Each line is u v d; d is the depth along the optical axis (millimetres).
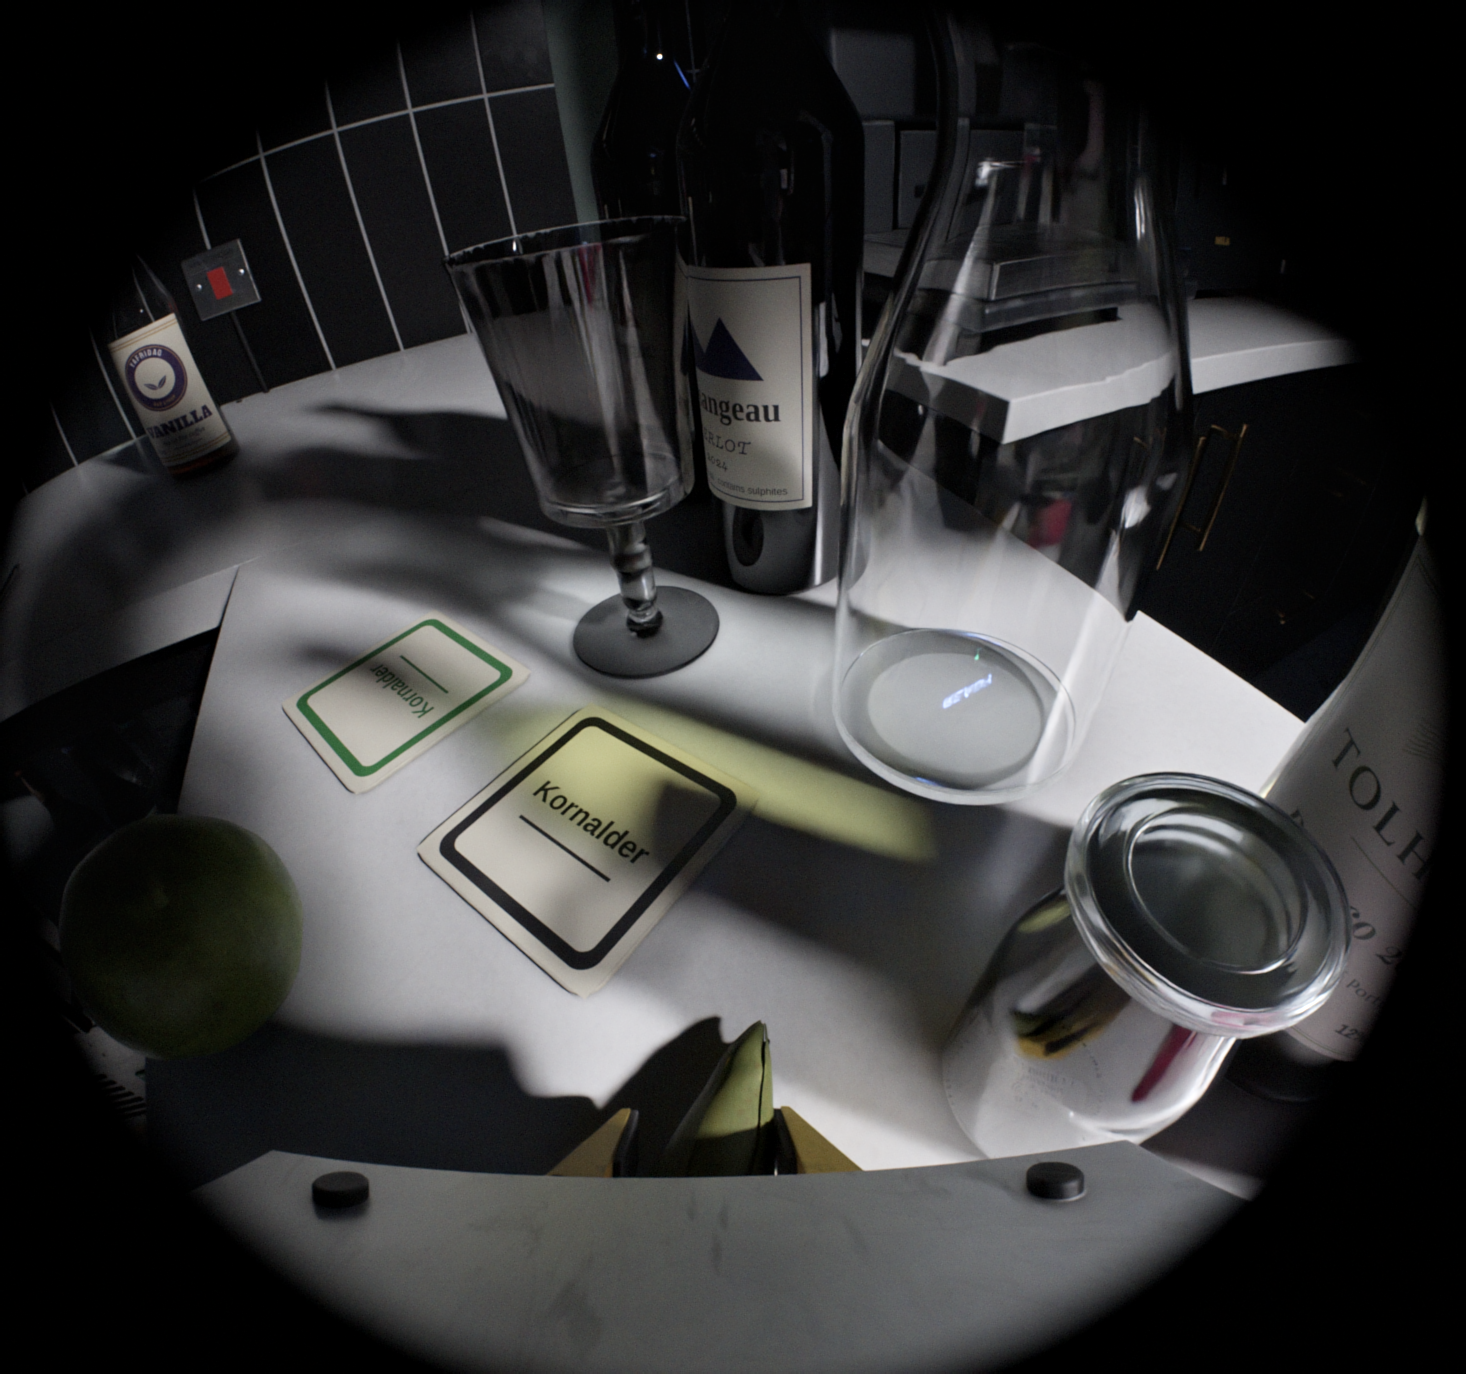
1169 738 236
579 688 290
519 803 241
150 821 157
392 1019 185
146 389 512
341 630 345
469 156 752
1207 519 739
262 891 164
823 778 239
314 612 362
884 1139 152
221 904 152
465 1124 162
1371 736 96
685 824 227
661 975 190
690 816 229
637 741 259
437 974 195
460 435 559
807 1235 55
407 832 238
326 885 223
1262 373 635
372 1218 54
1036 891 198
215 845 161
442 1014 186
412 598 361
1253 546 931
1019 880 201
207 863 155
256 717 297
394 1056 177
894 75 588
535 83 726
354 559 405
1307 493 919
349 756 268
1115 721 245
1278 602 1129
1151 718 245
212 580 420
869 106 602
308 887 222
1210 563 894
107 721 472
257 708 302
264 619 363
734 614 320
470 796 248
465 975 194
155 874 145
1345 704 106
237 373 785
